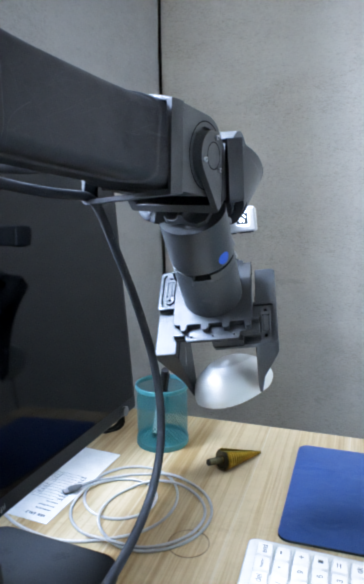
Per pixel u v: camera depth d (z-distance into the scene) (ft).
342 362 4.255
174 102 1.091
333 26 3.762
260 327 1.612
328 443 2.702
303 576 1.691
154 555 1.900
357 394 4.273
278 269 4.255
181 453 2.614
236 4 3.930
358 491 2.259
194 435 2.799
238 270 1.583
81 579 1.734
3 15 2.413
